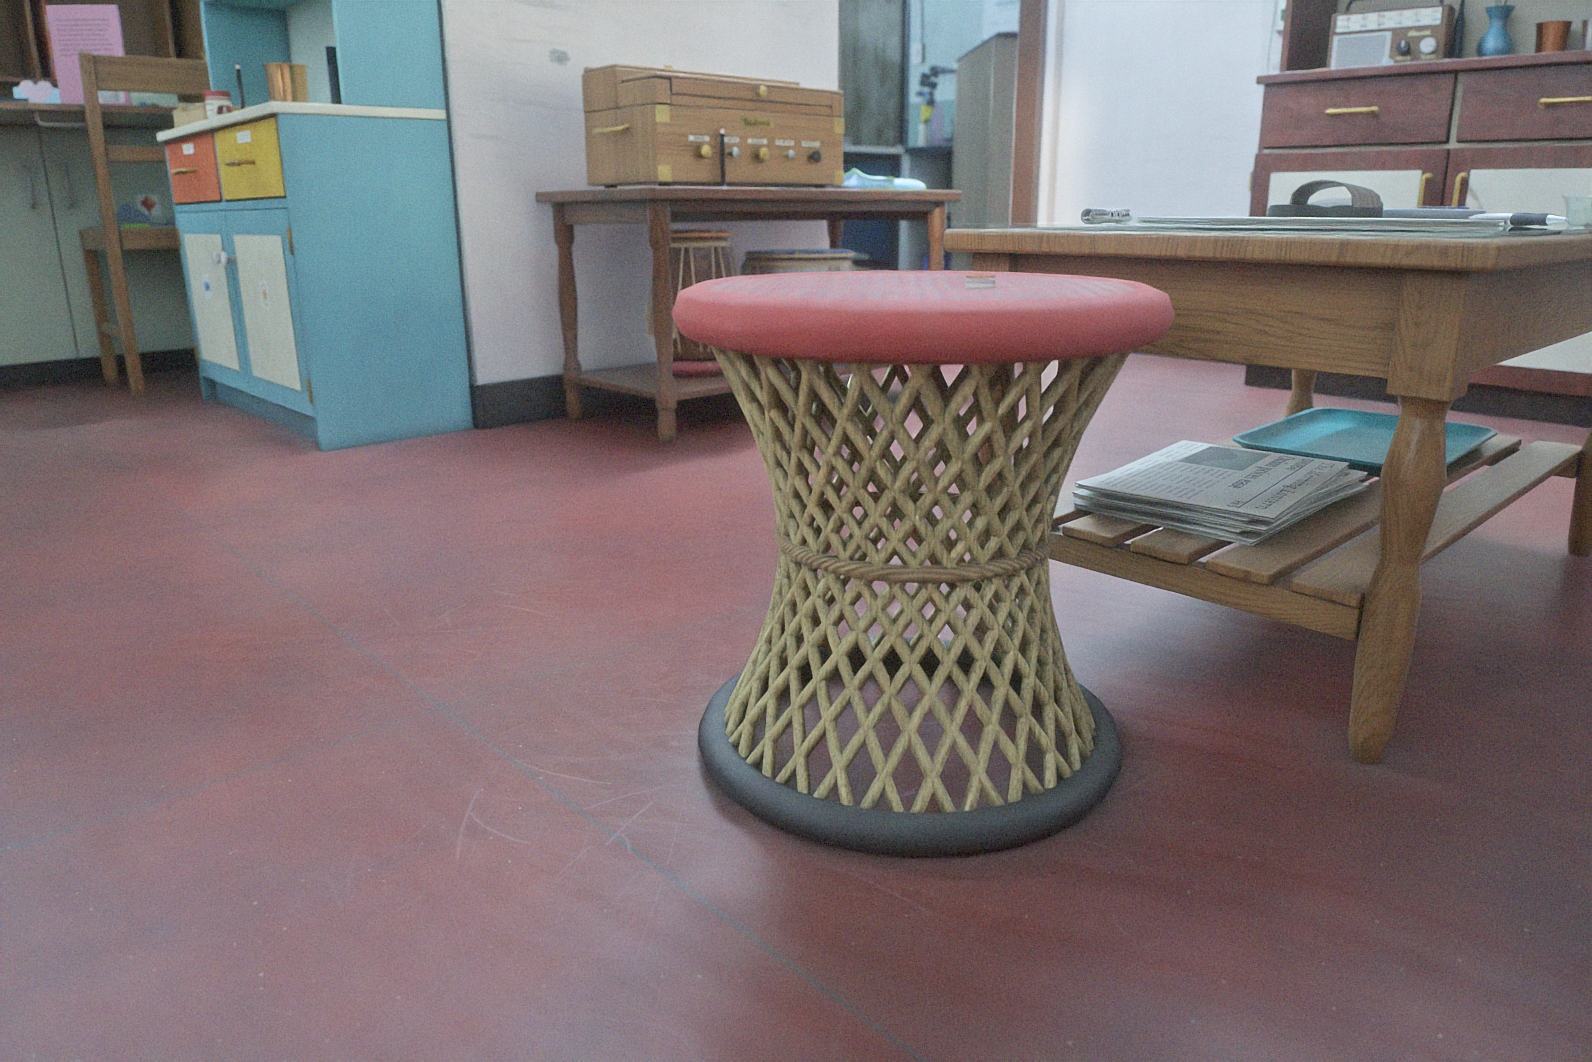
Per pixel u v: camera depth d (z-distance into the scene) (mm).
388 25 2008
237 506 1704
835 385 958
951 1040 594
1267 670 1072
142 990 630
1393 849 766
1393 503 822
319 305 2031
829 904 714
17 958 655
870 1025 606
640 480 1852
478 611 1246
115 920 694
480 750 922
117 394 2817
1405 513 818
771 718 837
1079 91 3422
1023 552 798
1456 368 773
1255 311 884
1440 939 669
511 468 1945
